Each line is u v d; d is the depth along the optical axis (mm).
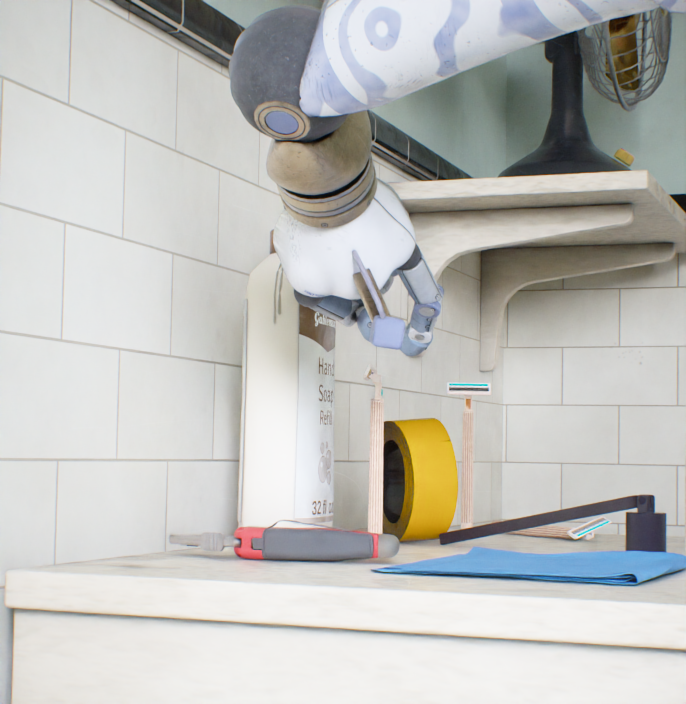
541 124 2061
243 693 823
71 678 862
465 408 1438
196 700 833
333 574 878
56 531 979
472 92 1918
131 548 1073
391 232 918
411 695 789
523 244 1905
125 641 851
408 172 1667
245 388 1136
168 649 841
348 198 875
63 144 990
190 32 1139
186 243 1157
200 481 1177
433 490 1166
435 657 786
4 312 924
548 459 2026
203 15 1156
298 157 828
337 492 1459
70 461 995
